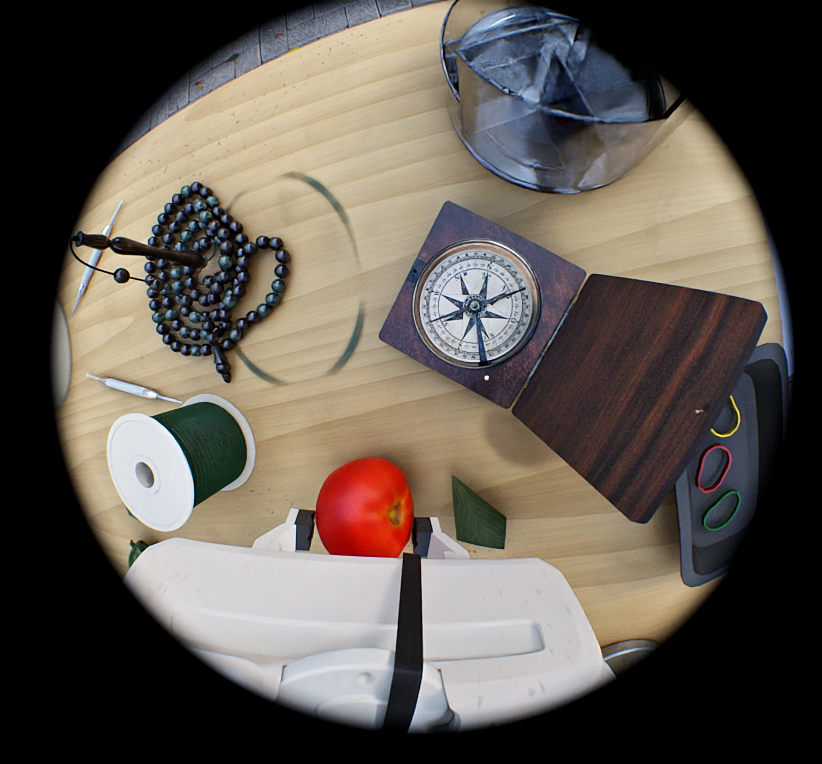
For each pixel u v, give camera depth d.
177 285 0.226
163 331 0.233
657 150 0.175
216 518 0.253
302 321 0.222
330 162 0.207
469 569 0.148
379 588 0.130
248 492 0.245
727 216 0.172
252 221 0.220
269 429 0.235
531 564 0.155
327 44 0.198
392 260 0.208
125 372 0.254
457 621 0.119
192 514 0.258
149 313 0.243
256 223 0.220
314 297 0.219
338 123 0.203
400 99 0.196
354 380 0.220
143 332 0.246
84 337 0.260
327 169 0.208
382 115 0.199
